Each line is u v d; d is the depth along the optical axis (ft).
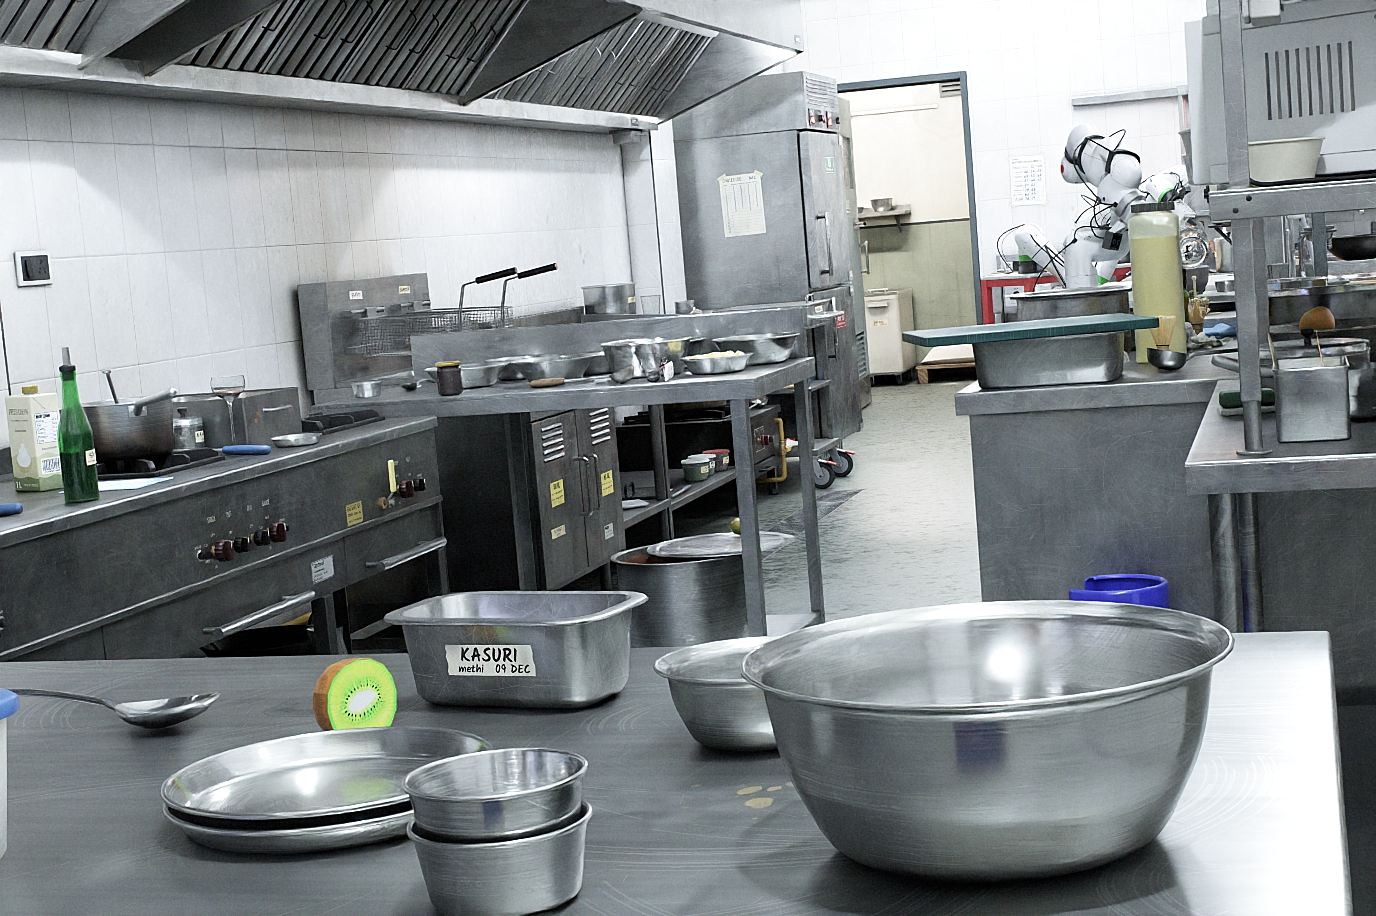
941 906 3.009
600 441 22.657
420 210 24.522
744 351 18.711
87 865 3.593
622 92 29.297
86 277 17.688
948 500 29.267
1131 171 15.904
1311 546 13.185
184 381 19.160
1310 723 3.861
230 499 14.382
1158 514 13.432
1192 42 10.383
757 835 3.443
